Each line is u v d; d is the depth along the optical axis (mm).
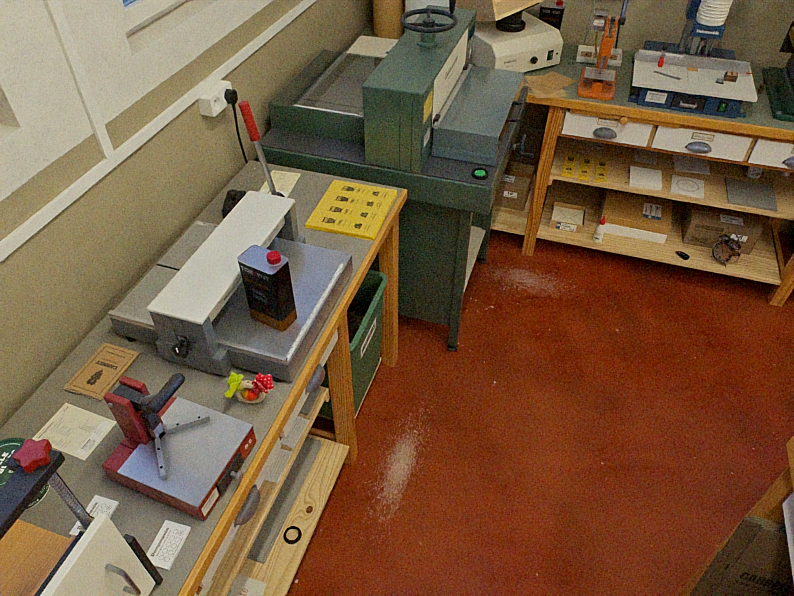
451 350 2679
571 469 2266
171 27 1730
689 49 2437
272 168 2149
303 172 2130
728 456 2303
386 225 1909
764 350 2682
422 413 2449
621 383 2554
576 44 2978
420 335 2754
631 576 1986
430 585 1968
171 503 1212
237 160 2213
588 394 2514
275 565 1878
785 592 1521
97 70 1488
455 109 2377
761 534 1432
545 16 2793
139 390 1194
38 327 1486
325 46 2727
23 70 1293
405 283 2514
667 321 2811
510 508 2157
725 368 2610
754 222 2877
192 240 1735
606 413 2446
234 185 2073
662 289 2966
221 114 2049
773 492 1416
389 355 2573
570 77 2671
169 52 1727
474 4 2540
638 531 2095
